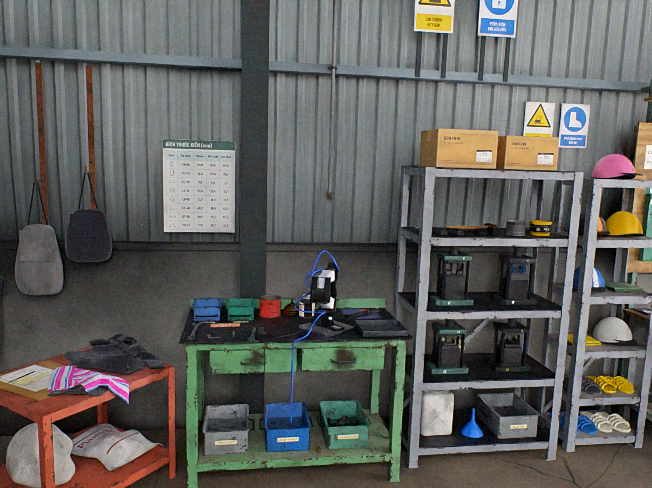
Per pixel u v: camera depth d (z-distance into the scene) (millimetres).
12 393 2450
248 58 3041
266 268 3352
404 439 3166
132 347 2913
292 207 3454
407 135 3471
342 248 3400
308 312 2834
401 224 3245
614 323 3370
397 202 3538
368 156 3454
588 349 3257
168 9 3140
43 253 3045
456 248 3059
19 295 3161
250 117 3091
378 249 3435
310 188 3444
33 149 3156
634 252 3553
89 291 3216
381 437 3072
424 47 3390
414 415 3016
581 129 3618
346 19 3299
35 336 3209
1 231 3223
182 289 3295
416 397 3001
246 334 2770
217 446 2832
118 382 2559
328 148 3409
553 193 3692
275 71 3232
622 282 3451
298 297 3410
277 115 3319
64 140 3170
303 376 3493
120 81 3174
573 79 3461
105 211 3286
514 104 3531
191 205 3310
